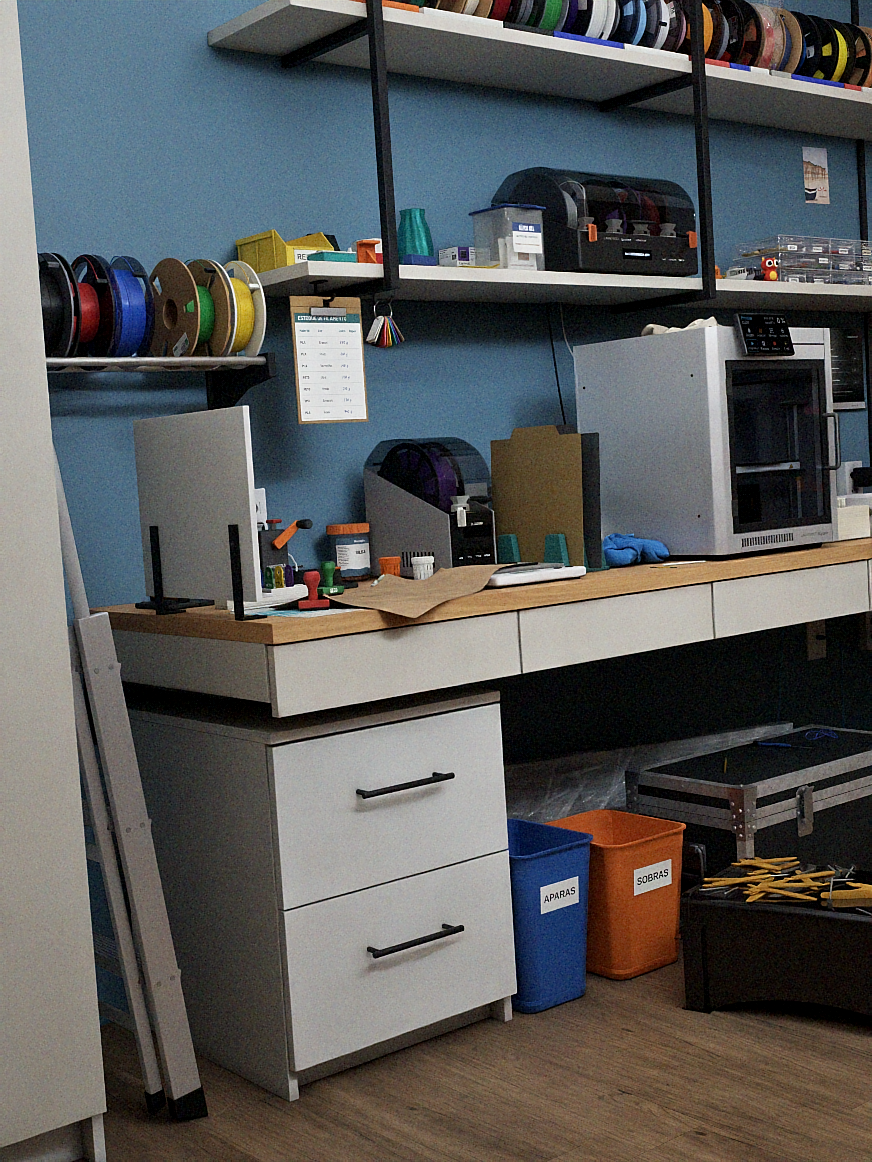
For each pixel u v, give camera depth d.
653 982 2.864
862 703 4.291
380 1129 2.299
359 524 3.027
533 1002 2.731
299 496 3.076
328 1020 2.441
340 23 2.832
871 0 4.260
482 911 2.644
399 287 2.834
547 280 3.103
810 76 3.712
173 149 2.882
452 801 2.597
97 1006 2.211
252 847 2.436
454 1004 2.607
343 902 2.456
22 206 2.118
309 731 2.408
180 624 2.490
